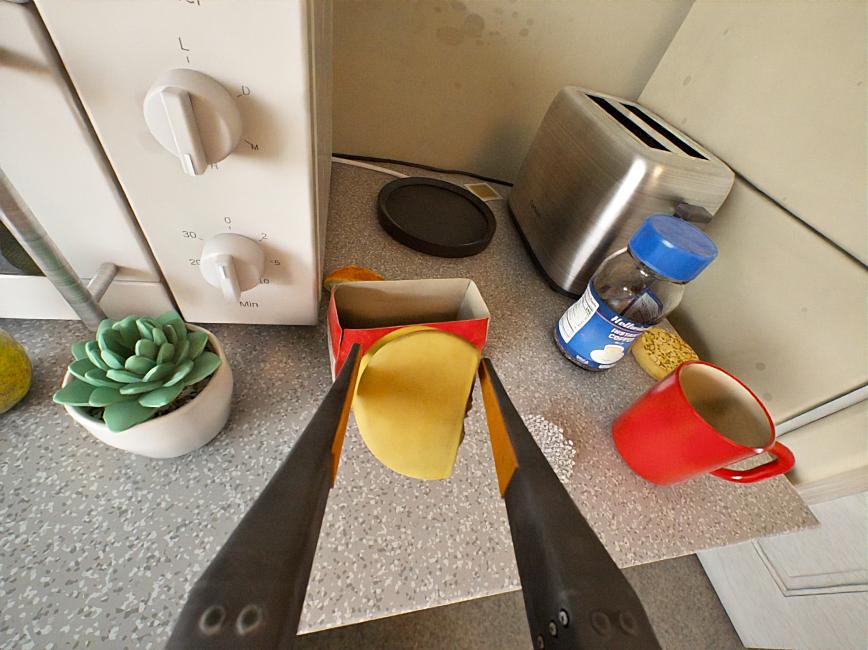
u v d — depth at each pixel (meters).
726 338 0.464
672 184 0.357
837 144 0.365
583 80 0.618
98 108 0.178
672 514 0.308
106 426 0.192
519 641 0.942
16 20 0.150
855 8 0.355
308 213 0.241
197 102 0.164
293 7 0.160
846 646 0.847
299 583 0.081
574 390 0.375
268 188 0.223
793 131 0.401
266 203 0.230
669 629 1.043
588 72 0.610
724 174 0.371
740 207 0.452
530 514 0.106
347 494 0.258
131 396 0.197
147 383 0.198
